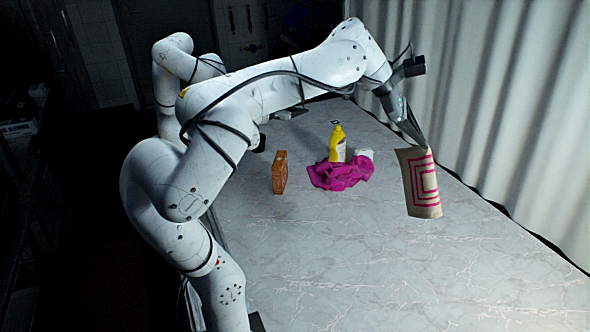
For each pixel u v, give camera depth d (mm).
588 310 1055
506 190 1399
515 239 1289
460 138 1546
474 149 1467
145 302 2211
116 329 2070
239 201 1506
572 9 1031
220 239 1296
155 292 2268
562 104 1107
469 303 1086
